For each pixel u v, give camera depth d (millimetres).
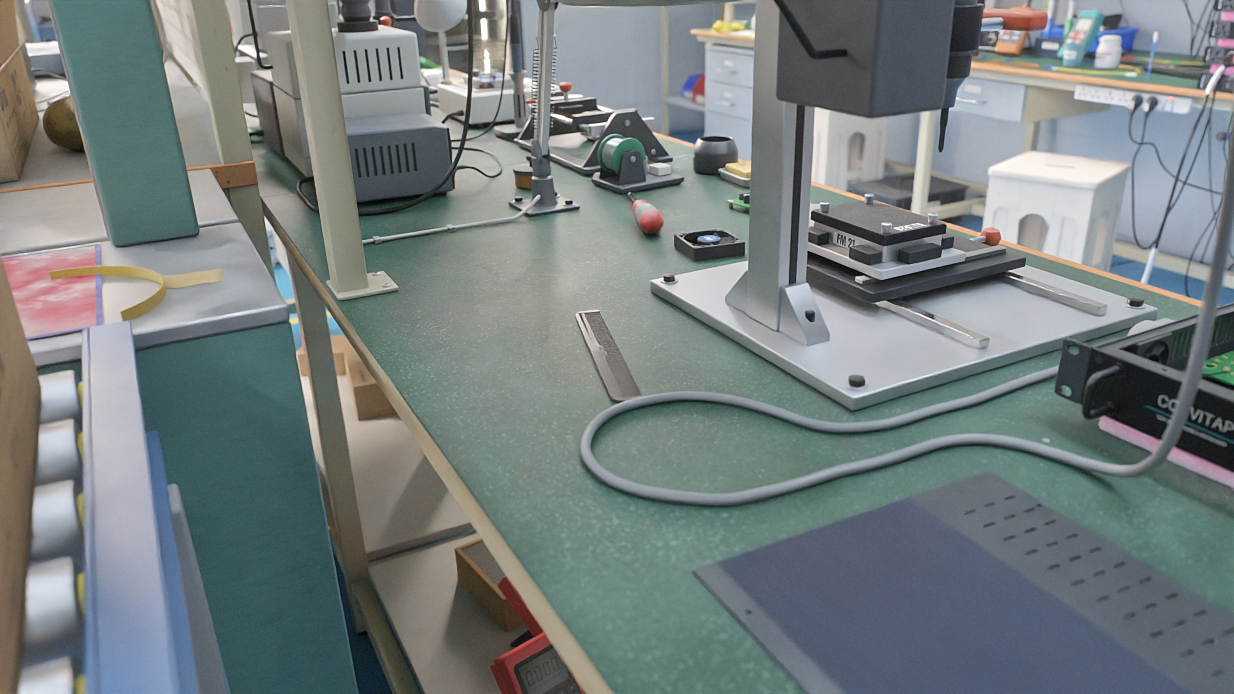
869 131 4016
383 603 1487
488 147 1598
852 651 446
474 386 728
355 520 1535
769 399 695
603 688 439
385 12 1792
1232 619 459
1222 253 439
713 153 1352
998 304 827
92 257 823
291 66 1287
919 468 599
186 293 735
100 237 893
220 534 746
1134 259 3114
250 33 1971
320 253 1060
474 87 1804
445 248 1066
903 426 651
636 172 1286
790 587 491
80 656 428
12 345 517
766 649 449
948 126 4238
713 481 591
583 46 5362
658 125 5767
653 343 797
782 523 547
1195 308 839
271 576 780
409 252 1055
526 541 537
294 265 1346
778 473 598
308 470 763
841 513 555
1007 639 450
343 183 890
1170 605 470
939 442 618
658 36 5561
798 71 655
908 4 584
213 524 741
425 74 2065
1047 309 814
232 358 703
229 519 746
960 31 769
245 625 784
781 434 645
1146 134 3418
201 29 1122
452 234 1117
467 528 1692
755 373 737
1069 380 651
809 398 694
